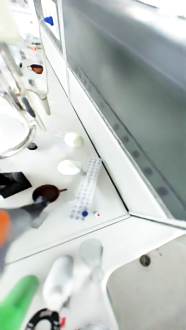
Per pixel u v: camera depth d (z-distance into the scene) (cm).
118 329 37.1
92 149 72.8
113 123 40.4
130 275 58.0
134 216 50.5
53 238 45.8
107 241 48.3
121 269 58.7
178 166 22.4
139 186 38.9
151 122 24.9
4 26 18.8
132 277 57.8
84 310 37.3
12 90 41.4
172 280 59.7
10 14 17.9
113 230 50.8
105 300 39.2
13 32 19.7
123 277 57.2
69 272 33.9
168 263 63.3
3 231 8.0
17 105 47.6
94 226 50.2
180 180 23.1
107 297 40.3
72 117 85.6
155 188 31.0
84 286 40.2
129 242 49.4
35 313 35.1
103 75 36.1
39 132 73.0
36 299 36.8
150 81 21.9
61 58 74.3
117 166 50.3
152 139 26.3
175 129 20.5
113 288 54.5
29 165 60.3
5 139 66.2
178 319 50.0
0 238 19.4
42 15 83.8
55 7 53.8
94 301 38.6
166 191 27.6
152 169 29.6
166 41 9.1
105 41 30.0
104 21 14.7
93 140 70.8
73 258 43.6
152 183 31.5
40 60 119.2
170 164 24.0
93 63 39.4
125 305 52.2
